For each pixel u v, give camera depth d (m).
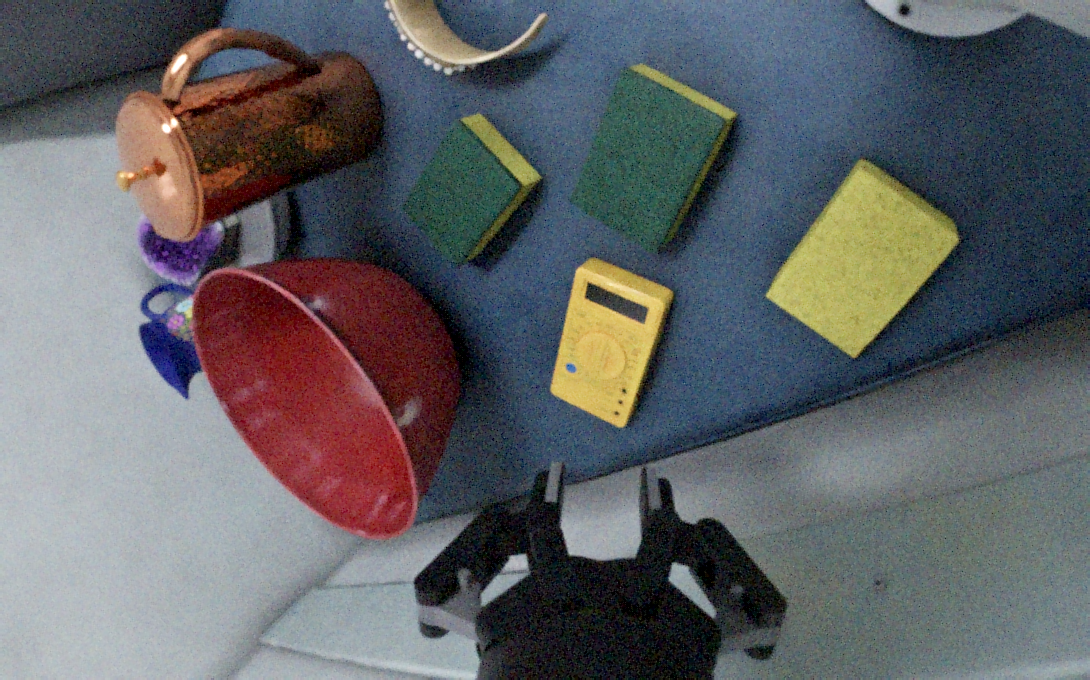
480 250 0.490
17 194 0.789
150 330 0.717
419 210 0.470
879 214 0.304
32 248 0.785
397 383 0.434
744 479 0.459
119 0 0.789
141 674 0.686
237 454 0.911
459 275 0.528
